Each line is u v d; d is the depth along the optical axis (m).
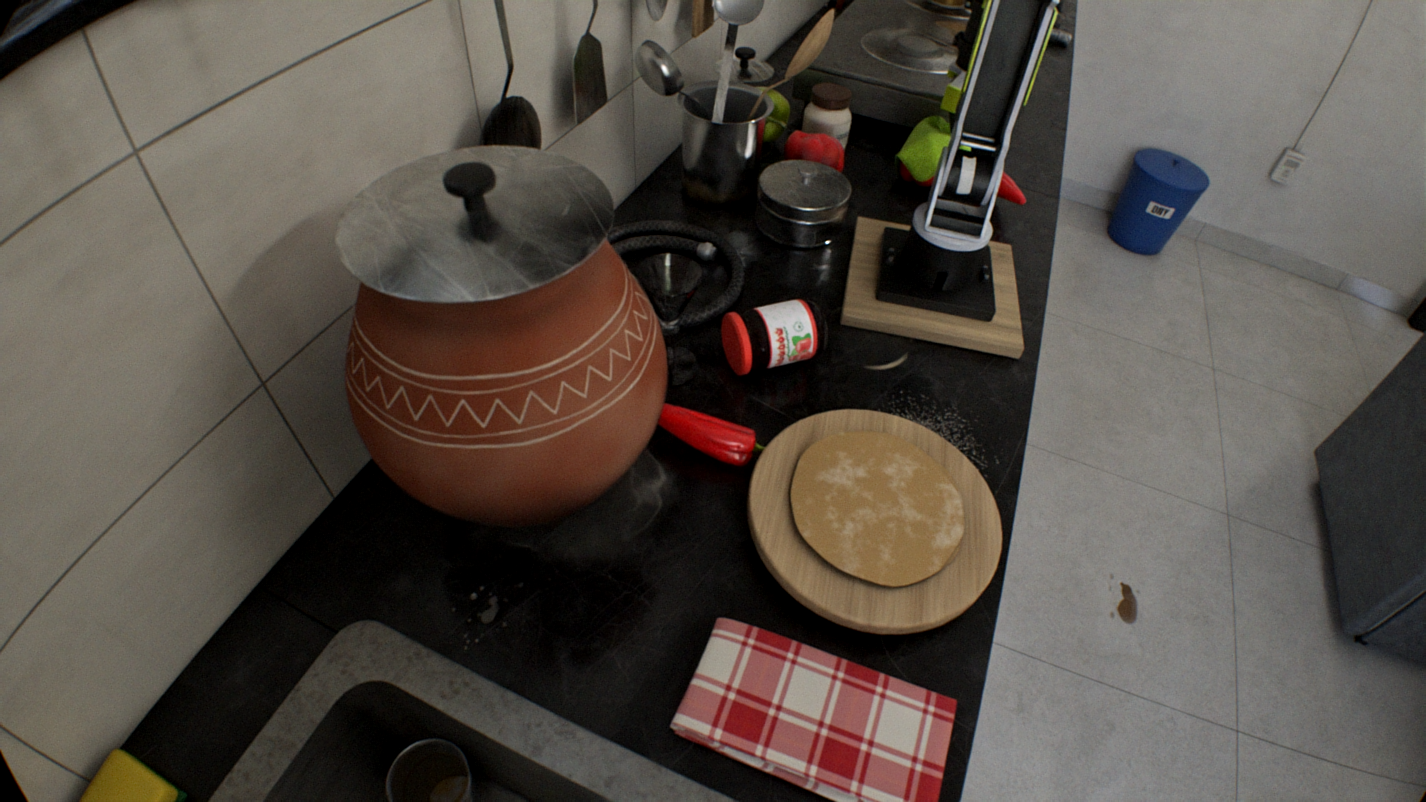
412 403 0.427
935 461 0.649
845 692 0.521
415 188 0.443
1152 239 2.408
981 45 0.681
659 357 0.519
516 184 0.452
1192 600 1.528
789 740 0.494
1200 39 2.126
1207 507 1.713
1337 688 1.382
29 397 0.337
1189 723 1.332
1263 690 1.381
